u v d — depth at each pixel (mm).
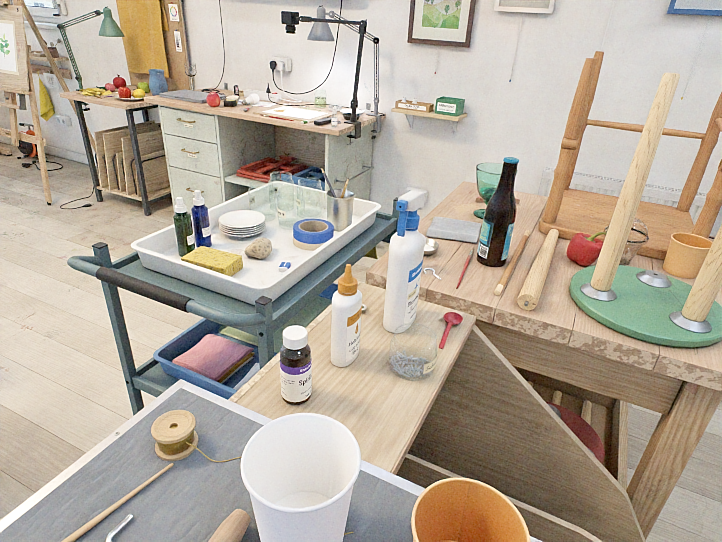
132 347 2065
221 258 1044
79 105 3163
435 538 434
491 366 975
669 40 2106
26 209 3293
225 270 1013
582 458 968
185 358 1207
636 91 2233
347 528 451
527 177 2608
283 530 375
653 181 2351
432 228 1318
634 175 892
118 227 3118
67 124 4081
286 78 3016
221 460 510
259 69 3076
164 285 1002
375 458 644
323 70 2883
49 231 3013
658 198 2292
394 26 2595
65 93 3119
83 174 3983
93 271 909
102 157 3311
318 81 2927
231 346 1259
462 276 1094
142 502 464
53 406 1752
